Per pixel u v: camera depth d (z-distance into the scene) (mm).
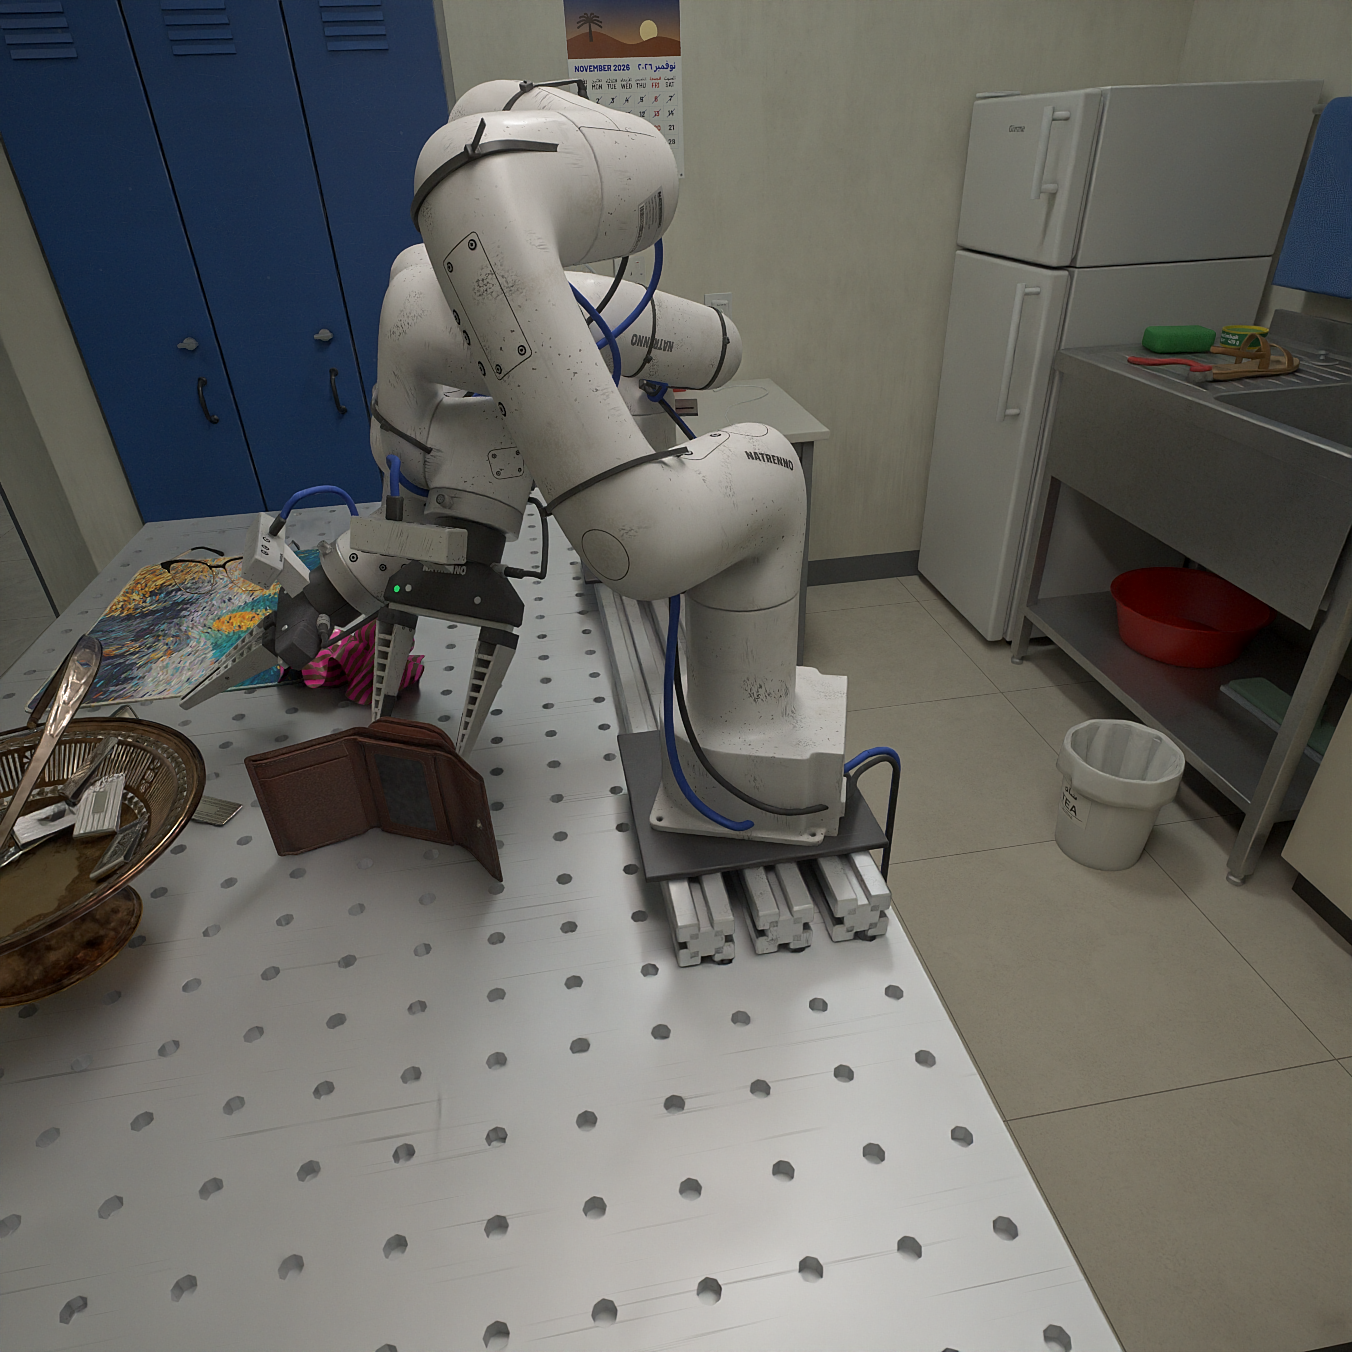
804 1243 450
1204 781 2147
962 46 2377
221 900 673
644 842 644
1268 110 2037
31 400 2091
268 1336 423
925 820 2062
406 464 696
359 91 1842
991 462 2537
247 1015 582
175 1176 492
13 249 1935
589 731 850
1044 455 2394
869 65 2364
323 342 2074
